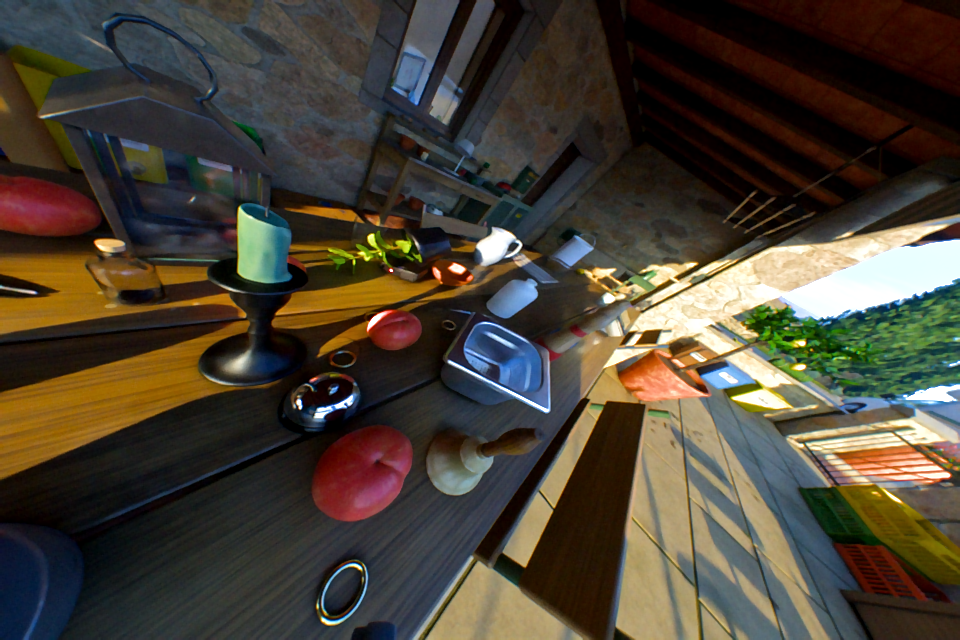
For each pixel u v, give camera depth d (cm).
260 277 17.0
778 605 109.1
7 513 14.3
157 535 16.0
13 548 11.7
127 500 16.5
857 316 1387.8
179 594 14.7
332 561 18.5
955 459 285.3
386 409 29.9
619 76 264.8
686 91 241.8
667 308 180.7
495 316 62.9
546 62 217.7
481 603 65.8
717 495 151.4
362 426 27.1
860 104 142.1
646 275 401.8
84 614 13.1
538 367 38.4
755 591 109.2
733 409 304.3
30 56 103.4
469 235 112.1
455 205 320.8
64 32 104.6
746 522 144.6
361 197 236.1
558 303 97.3
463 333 35.0
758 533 141.2
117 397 20.0
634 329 197.3
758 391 315.7
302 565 17.7
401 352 38.3
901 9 102.8
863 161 157.8
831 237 129.9
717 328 357.7
